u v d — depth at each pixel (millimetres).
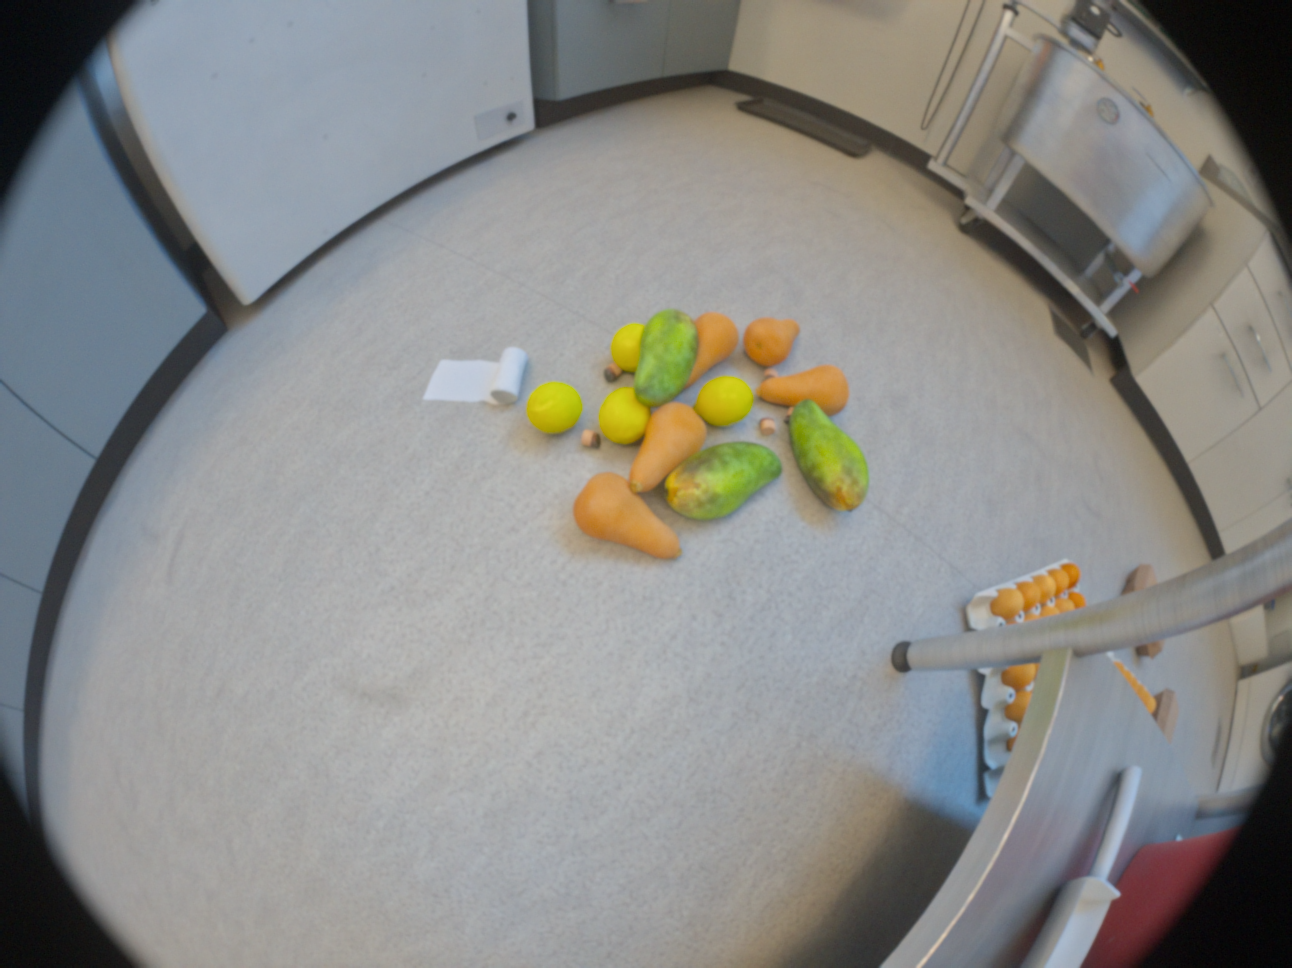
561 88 746
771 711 369
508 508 439
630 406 432
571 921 262
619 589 413
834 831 312
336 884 237
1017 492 498
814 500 467
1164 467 611
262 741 296
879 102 928
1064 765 135
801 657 393
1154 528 505
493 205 685
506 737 344
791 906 273
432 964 208
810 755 350
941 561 444
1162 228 291
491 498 442
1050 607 366
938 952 88
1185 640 373
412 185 663
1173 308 398
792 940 250
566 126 894
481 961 223
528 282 586
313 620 367
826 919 261
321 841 259
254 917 165
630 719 361
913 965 89
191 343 470
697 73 1133
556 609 400
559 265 606
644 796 329
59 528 224
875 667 389
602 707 364
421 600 391
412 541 416
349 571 394
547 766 336
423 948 219
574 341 539
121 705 238
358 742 321
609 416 435
